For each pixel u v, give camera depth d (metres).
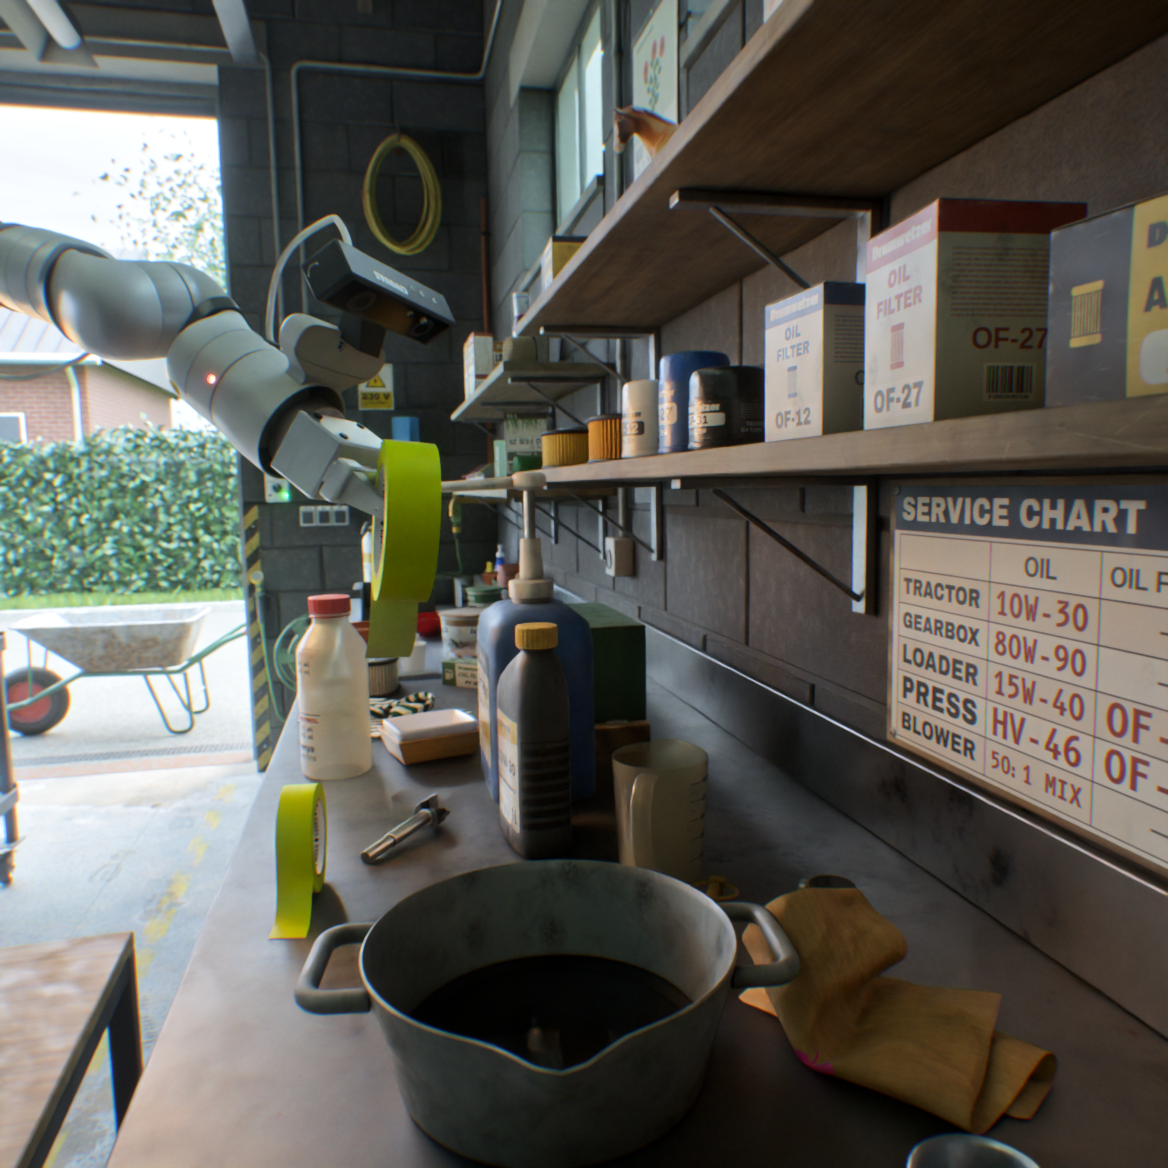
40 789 3.949
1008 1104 0.542
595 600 2.329
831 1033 0.610
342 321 0.606
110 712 5.332
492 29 3.596
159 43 3.733
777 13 0.600
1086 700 0.683
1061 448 0.366
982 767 0.806
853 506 1.033
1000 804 0.774
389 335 4.068
